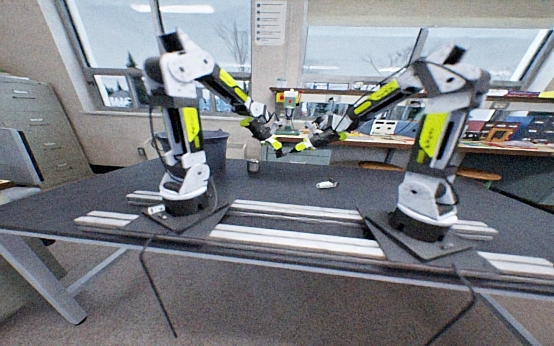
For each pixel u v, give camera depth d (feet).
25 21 4.792
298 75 5.166
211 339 2.079
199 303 2.459
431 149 0.984
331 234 1.345
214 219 1.274
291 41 4.469
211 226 1.195
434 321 2.373
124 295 2.518
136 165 2.720
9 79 4.612
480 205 1.931
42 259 2.188
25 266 1.628
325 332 2.197
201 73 1.056
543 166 3.698
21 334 2.044
